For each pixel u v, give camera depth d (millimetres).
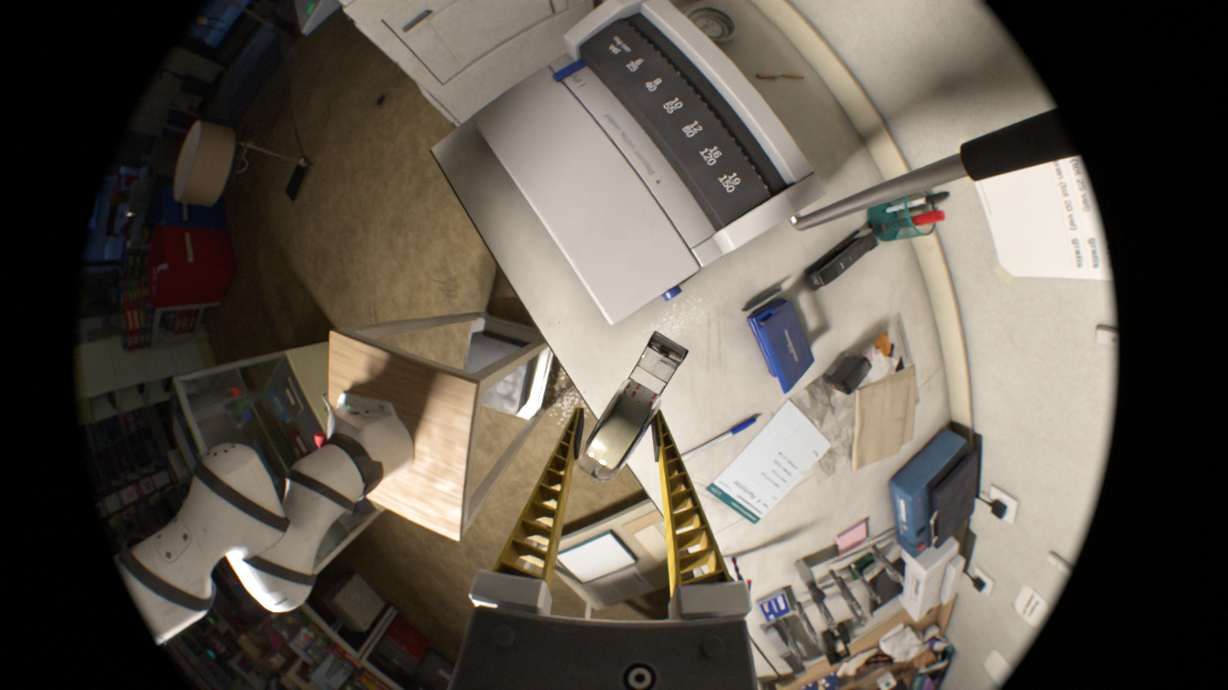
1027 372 214
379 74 1176
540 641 59
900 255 396
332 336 527
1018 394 240
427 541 1671
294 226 1379
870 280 412
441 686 1707
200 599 105
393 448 501
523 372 1146
